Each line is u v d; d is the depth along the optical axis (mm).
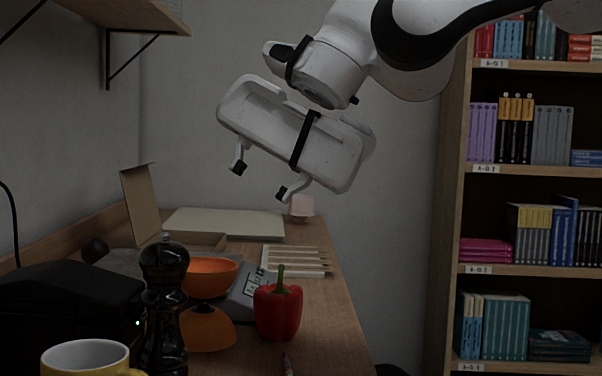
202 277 921
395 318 2419
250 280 1209
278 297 961
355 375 875
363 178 2356
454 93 2112
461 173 2028
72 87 1594
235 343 979
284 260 1511
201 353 932
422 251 2389
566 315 2394
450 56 704
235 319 1061
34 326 795
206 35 2293
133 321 852
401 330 2425
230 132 2335
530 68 1990
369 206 2368
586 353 2126
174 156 2345
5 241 1247
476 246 2081
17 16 1260
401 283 2403
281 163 2349
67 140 1573
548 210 2066
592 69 1990
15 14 1250
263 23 2289
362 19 759
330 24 775
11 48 1239
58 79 1496
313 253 1605
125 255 1280
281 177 2355
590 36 2002
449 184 2129
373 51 774
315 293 1281
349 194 2363
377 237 2382
